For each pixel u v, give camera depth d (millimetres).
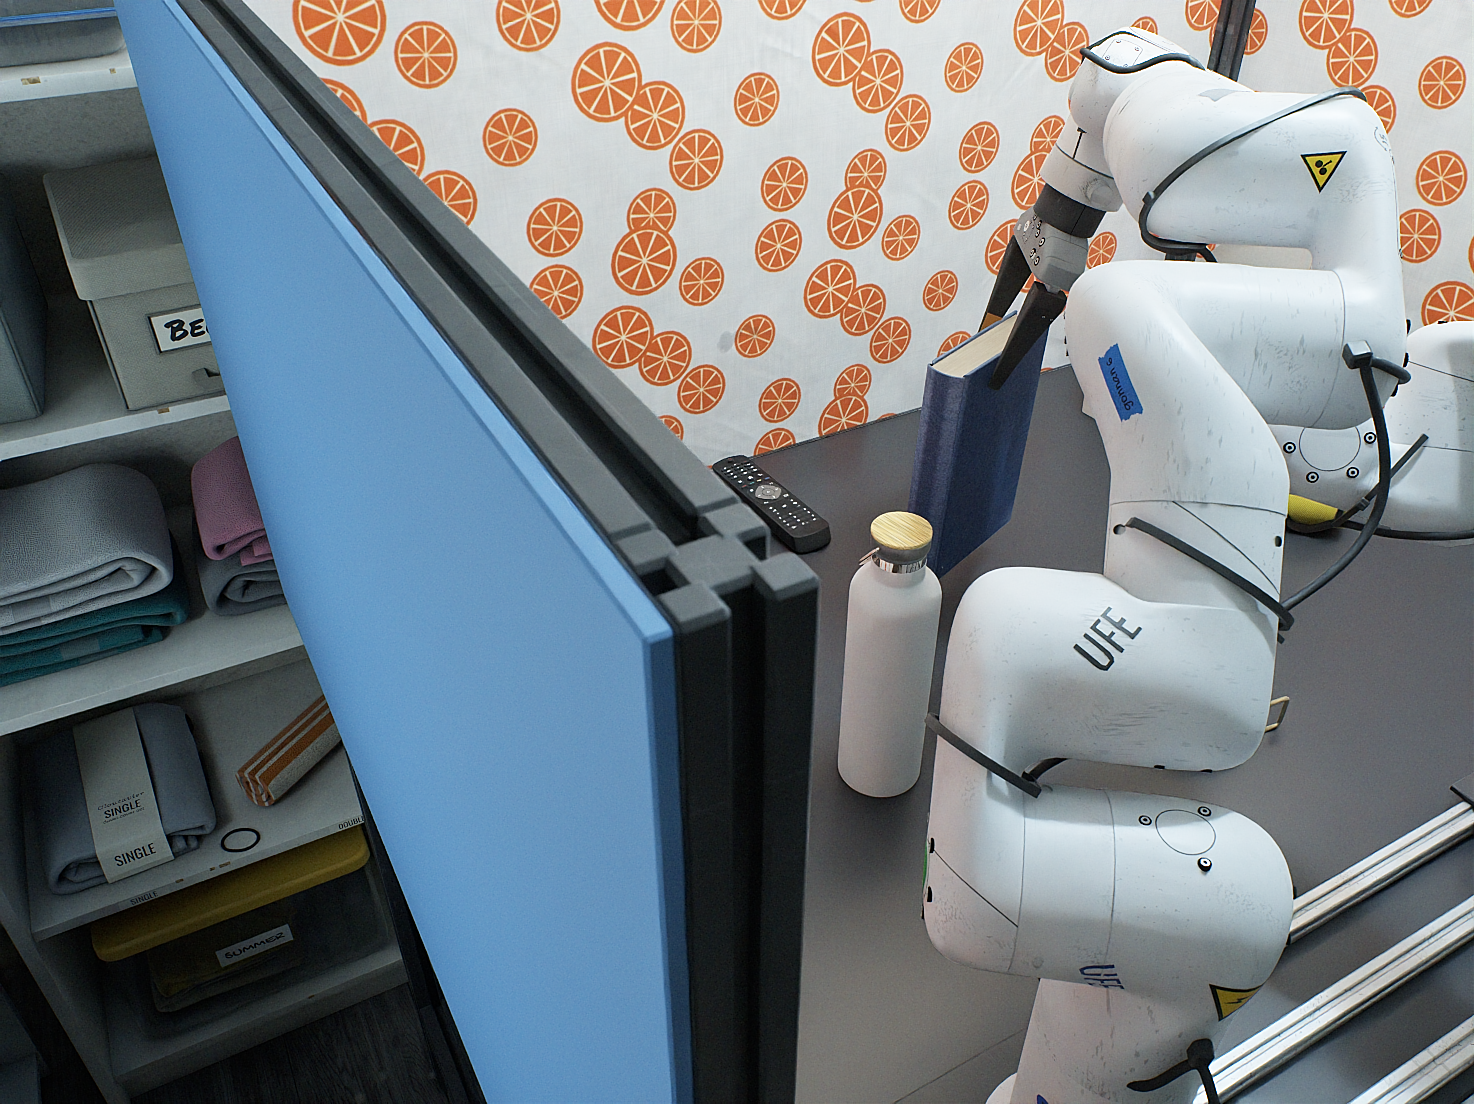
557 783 296
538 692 285
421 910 828
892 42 1274
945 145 1380
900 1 1253
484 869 467
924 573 924
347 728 968
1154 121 673
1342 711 1124
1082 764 1067
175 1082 1777
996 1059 810
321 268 390
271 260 504
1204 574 563
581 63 1120
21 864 1555
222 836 1619
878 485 1435
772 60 1216
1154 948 551
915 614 916
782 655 219
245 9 577
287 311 506
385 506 418
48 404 1237
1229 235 684
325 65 1013
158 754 1674
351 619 658
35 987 1905
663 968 255
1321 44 1406
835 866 974
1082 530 1361
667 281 1291
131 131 1412
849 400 1515
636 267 1263
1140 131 679
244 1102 1753
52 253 1439
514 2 1062
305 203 380
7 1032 1706
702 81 1190
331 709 1094
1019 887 558
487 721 361
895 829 1006
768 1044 293
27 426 1201
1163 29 1452
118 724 1711
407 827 730
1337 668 1173
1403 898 951
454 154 1106
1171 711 558
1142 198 682
